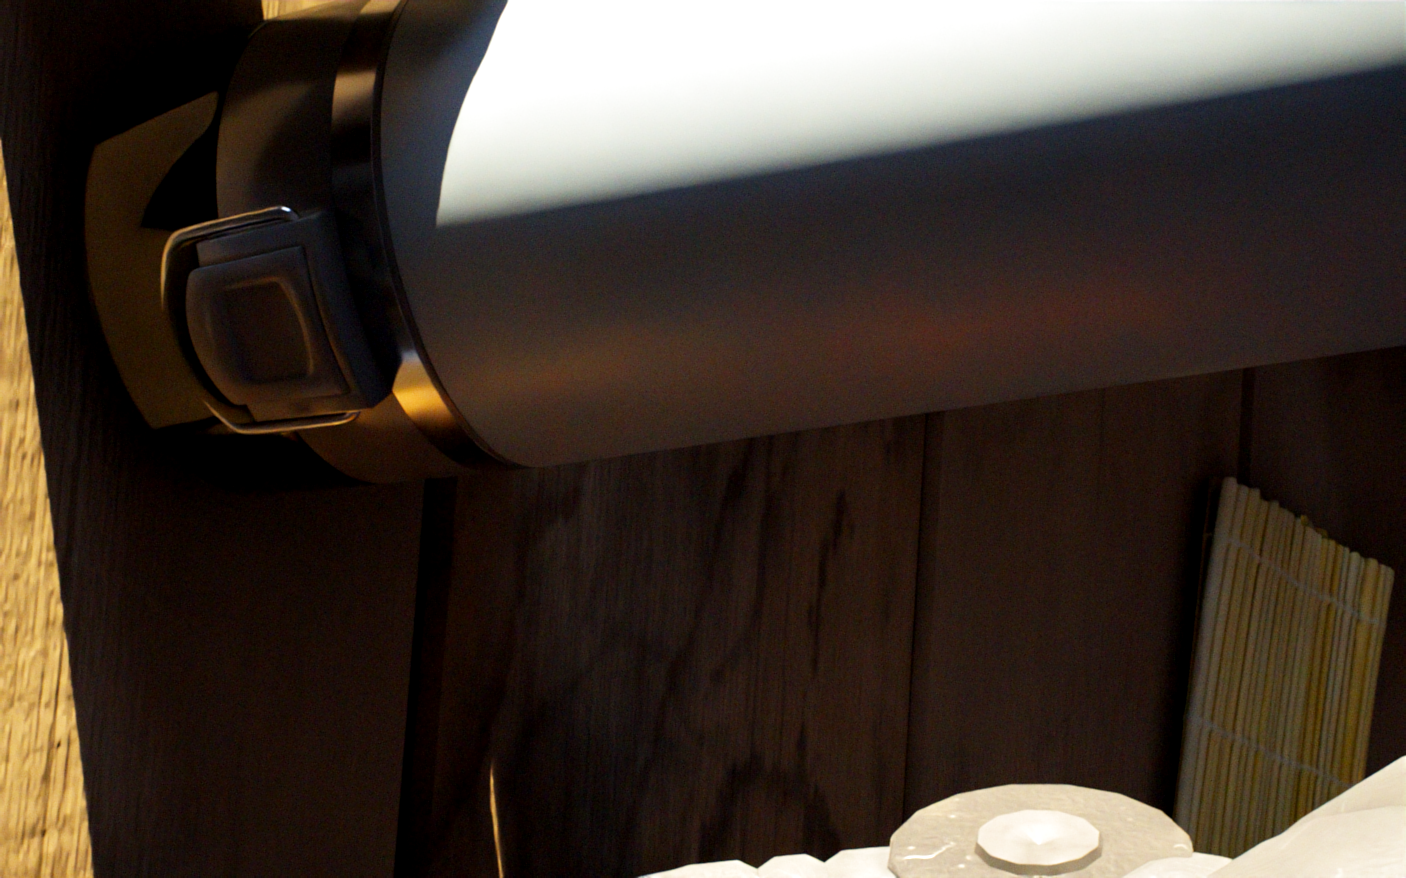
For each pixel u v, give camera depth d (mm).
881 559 521
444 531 417
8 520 348
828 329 306
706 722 474
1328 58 271
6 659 348
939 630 539
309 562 392
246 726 382
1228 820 633
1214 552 626
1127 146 281
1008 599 563
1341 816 63
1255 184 278
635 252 307
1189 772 615
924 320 301
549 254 311
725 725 478
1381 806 64
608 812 451
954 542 544
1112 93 280
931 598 537
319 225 317
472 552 421
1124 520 606
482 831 424
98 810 360
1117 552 603
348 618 399
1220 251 285
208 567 376
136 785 366
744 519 483
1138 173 282
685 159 301
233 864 381
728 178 299
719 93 300
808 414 325
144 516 366
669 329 311
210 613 376
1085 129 282
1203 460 639
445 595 417
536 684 435
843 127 293
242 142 330
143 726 367
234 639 380
